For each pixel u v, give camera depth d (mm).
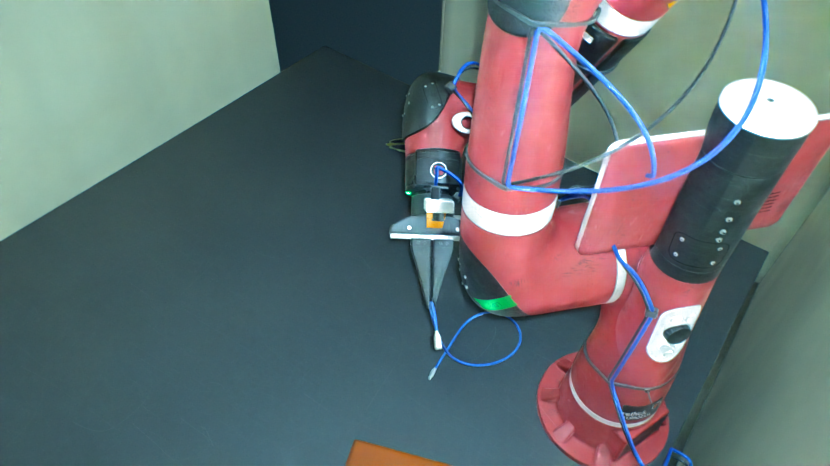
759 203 599
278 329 1094
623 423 831
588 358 874
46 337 1073
